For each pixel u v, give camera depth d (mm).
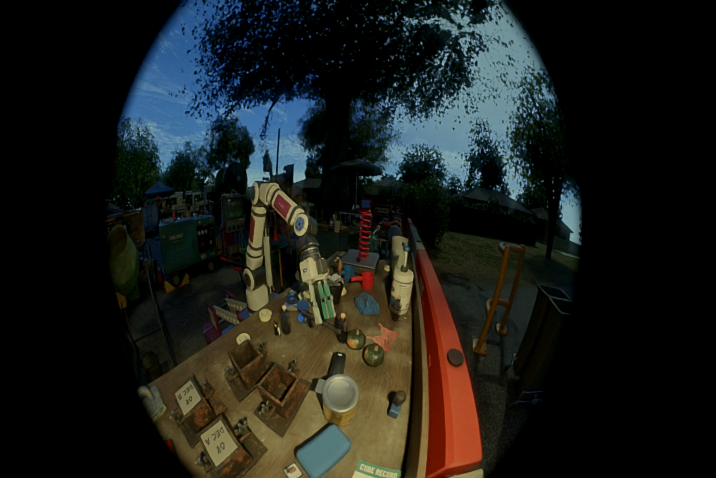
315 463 149
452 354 473
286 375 322
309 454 165
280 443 192
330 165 7859
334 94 7069
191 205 10565
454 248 5103
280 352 452
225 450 94
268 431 210
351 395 278
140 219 989
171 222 1664
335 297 732
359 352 488
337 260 1177
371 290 885
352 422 267
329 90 7182
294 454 177
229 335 448
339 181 7922
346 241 3050
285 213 540
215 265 2603
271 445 181
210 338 814
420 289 1286
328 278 749
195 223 2136
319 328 591
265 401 262
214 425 124
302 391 320
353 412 259
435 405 369
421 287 1261
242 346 356
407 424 241
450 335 591
